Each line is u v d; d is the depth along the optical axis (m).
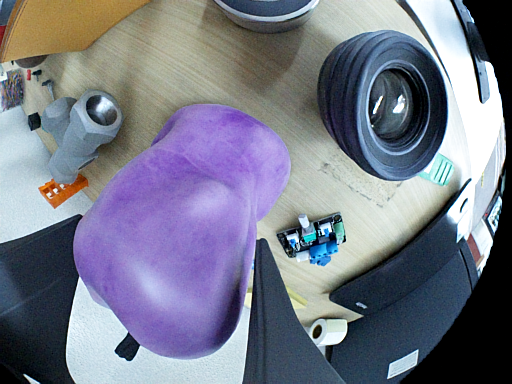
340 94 0.050
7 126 0.220
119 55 0.126
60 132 0.129
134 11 0.105
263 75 0.101
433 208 0.077
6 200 0.154
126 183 0.053
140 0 0.093
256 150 0.088
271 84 0.102
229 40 0.099
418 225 0.089
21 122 0.252
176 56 0.113
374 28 0.062
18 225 0.150
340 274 0.141
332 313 0.179
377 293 0.115
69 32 0.089
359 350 0.118
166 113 0.133
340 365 0.117
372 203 0.104
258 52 0.097
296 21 0.068
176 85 0.122
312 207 0.124
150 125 0.143
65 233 0.052
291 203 0.129
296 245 0.139
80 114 0.101
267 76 0.101
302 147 0.111
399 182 0.090
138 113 0.142
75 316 0.122
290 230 0.135
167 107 0.131
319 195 0.119
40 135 0.234
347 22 0.069
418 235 0.086
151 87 0.129
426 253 0.075
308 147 0.109
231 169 0.078
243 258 0.053
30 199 0.188
